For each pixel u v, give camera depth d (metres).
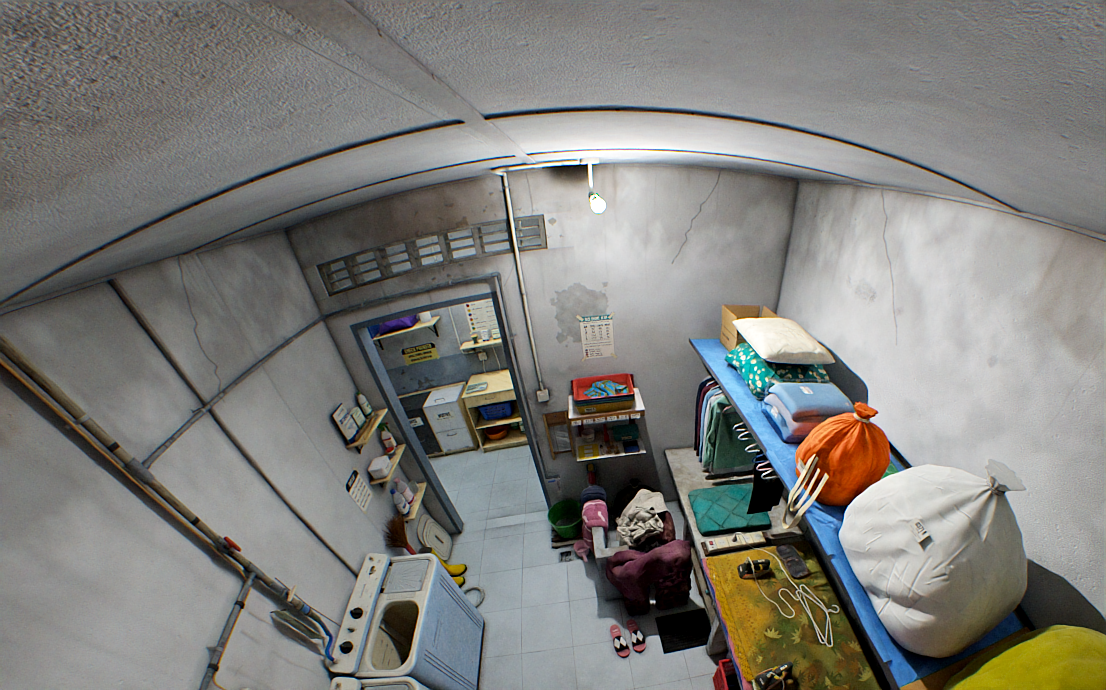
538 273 1.780
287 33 0.093
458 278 1.668
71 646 0.378
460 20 0.139
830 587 2.162
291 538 1.335
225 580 0.929
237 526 1.016
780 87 0.304
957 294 0.977
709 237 1.808
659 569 2.349
